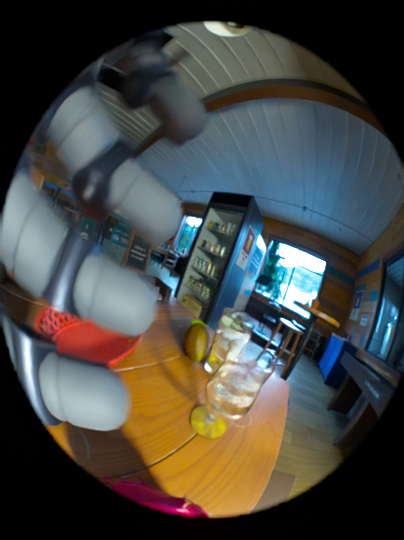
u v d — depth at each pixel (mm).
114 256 3408
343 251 2730
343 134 591
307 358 2720
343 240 2549
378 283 1090
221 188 4169
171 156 3377
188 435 123
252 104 1145
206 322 1740
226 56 422
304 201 2576
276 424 169
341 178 1251
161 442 94
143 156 3703
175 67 655
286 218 3755
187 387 227
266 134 1591
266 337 2654
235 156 2525
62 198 2553
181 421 145
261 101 1022
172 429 124
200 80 927
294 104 776
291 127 1181
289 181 2343
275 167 2225
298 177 2068
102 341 201
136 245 2779
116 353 202
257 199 3777
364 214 1288
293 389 1340
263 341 2618
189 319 560
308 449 314
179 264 6448
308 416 775
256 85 664
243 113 1382
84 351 146
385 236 875
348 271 2557
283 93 555
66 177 2357
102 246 3549
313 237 3411
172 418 144
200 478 51
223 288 1795
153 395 171
